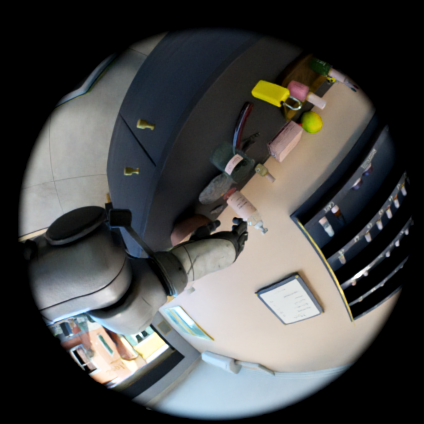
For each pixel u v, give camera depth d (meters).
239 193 0.341
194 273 0.148
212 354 1.127
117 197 0.340
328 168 0.237
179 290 0.119
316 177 0.271
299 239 0.348
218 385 0.659
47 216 0.275
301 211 0.315
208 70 0.062
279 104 0.084
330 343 0.236
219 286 0.626
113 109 0.303
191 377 0.969
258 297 0.474
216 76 0.060
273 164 0.343
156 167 0.138
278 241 0.395
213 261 0.160
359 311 0.135
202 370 1.137
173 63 0.077
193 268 0.145
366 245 0.175
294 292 0.366
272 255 0.418
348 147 0.166
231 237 0.173
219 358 0.969
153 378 0.716
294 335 0.395
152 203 0.169
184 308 1.037
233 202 0.340
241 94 0.091
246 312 0.560
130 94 0.204
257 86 0.081
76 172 0.381
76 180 0.414
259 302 0.495
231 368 0.744
